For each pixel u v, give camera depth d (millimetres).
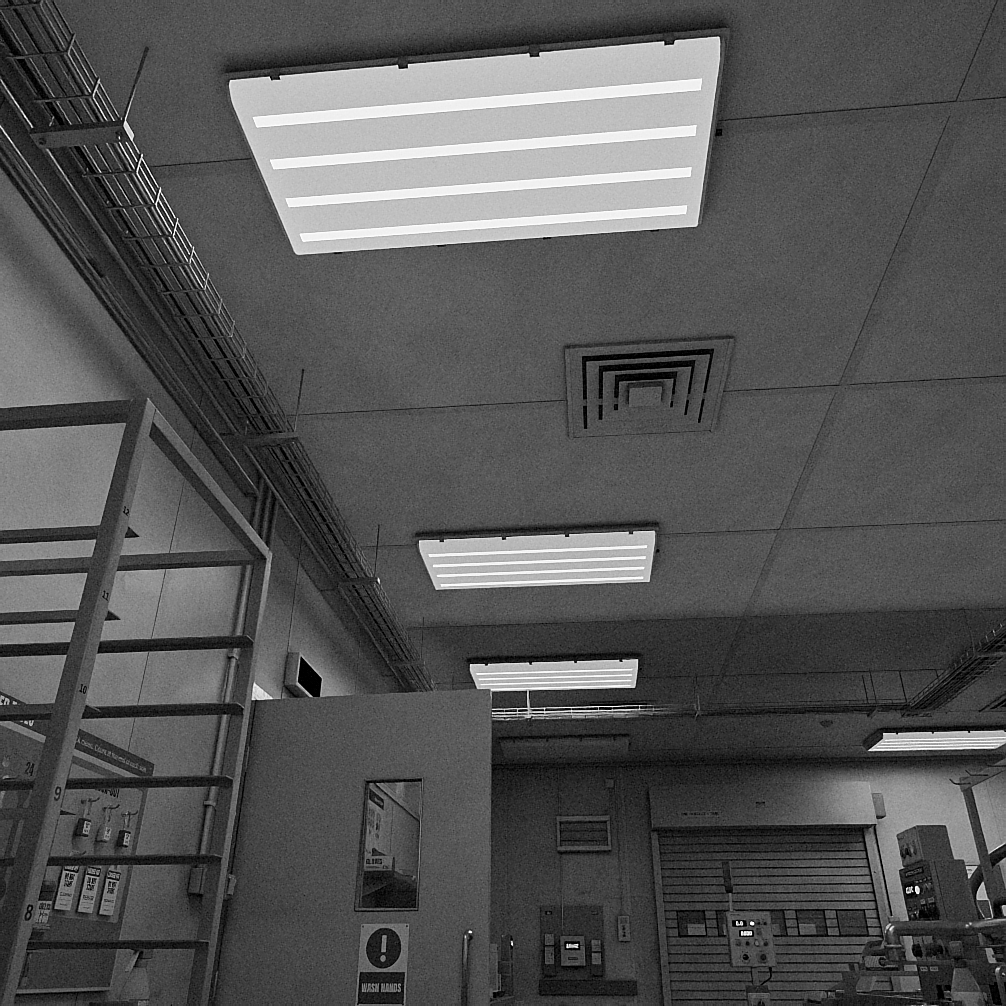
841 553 4521
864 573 4747
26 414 1249
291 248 2502
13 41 1757
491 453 3651
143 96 2163
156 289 2775
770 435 3528
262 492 3746
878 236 2574
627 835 8677
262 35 2022
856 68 2096
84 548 2375
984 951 2806
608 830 8595
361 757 3370
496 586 4691
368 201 2349
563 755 8345
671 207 2366
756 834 8515
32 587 2141
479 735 3334
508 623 5430
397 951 3015
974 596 5037
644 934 8238
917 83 2131
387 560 4600
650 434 3496
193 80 2124
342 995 2979
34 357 2190
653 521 4201
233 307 2850
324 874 3182
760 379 3195
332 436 3536
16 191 2148
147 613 2704
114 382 2570
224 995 3042
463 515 4146
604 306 2845
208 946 1341
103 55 2067
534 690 6720
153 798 2690
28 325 2172
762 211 2489
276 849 3254
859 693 6788
